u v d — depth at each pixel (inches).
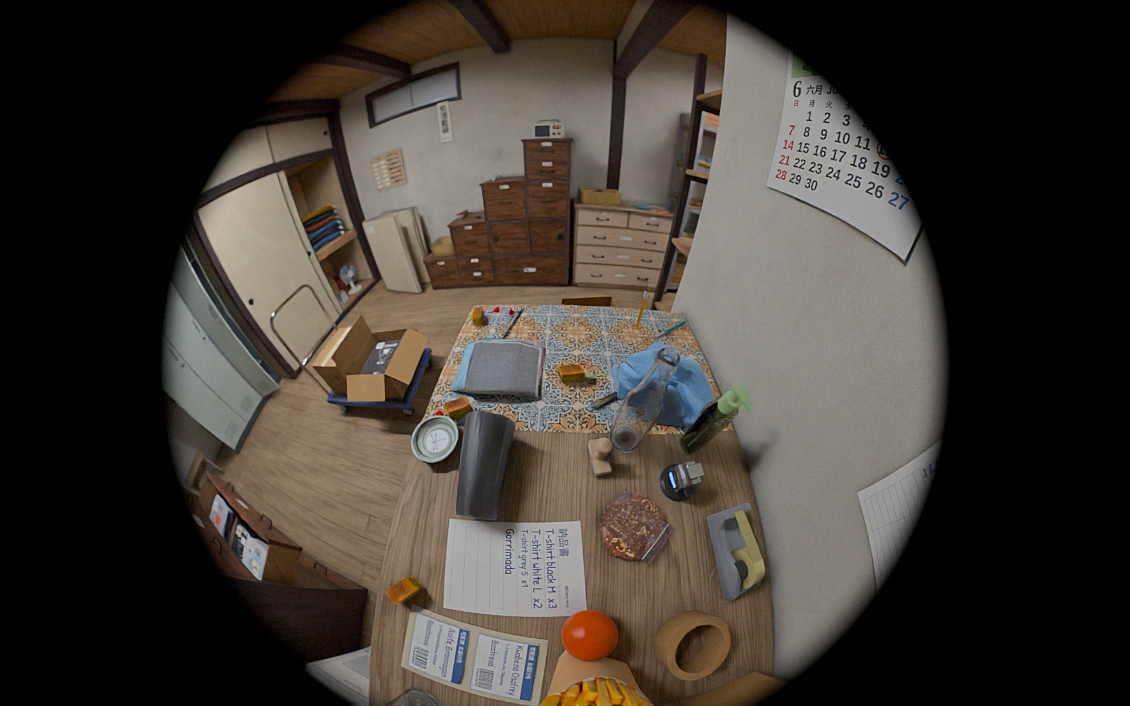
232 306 33.95
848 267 6.31
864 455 5.32
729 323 18.46
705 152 60.38
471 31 26.12
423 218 86.80
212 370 29.36
